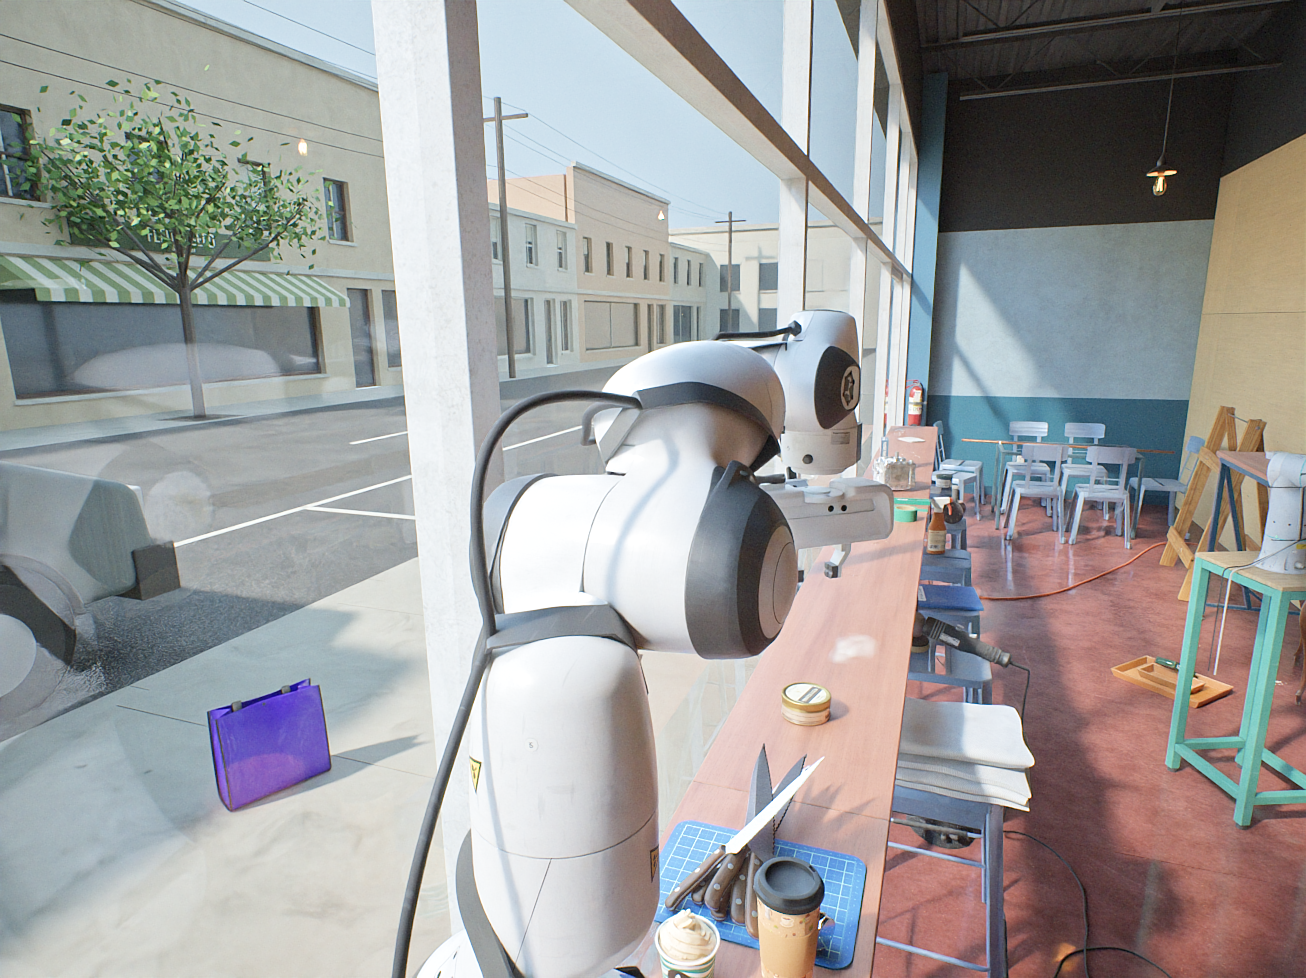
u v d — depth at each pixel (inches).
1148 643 175.39
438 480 28.88
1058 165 292.18
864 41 139.48
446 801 32.22
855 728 60.10
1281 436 211.55
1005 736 73.36
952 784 70.79
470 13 26.13
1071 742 134.87
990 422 319.40
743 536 16.62
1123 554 241.40
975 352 315.79
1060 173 292.50
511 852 15.76
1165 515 288.11
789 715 60.98
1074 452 310.89
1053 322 303.76
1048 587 212.64
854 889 42.90
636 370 19.54
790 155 76.42
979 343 314.56
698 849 46.30
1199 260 283.21
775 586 16.90
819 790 52.21
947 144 303.53
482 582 15.70
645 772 16.54
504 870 15.96
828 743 58.01
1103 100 283.10
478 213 27.32
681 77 49.79
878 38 166.30
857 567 99.28
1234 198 260.38
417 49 25.50
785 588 17.21
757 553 16.60
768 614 16.95
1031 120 292.15
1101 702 148.76
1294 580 105.63
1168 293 288.63
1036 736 136.93
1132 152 283.36
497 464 29.55
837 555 37.35
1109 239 291.50
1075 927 93.91
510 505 19.05
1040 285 302.63
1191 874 102.61
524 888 15.84
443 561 29.61
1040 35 249.00
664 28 42.79
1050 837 110.25
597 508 17.96
